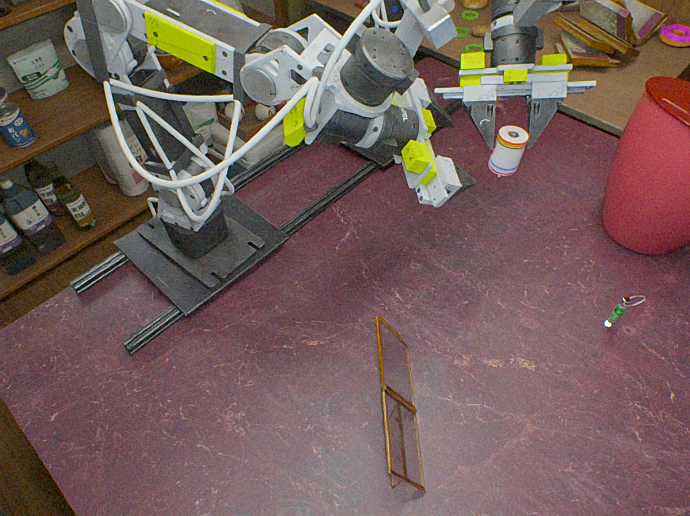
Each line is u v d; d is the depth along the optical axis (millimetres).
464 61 654
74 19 582
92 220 2005
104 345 804
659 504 638
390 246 922
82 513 647
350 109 516
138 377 767
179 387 755
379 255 909
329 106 523
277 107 1972
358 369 767
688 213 770
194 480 670
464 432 702
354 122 554
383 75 478
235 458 687
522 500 645
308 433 707
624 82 1430
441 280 870
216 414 727
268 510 645
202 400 741
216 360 783
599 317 815
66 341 810
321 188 1024
